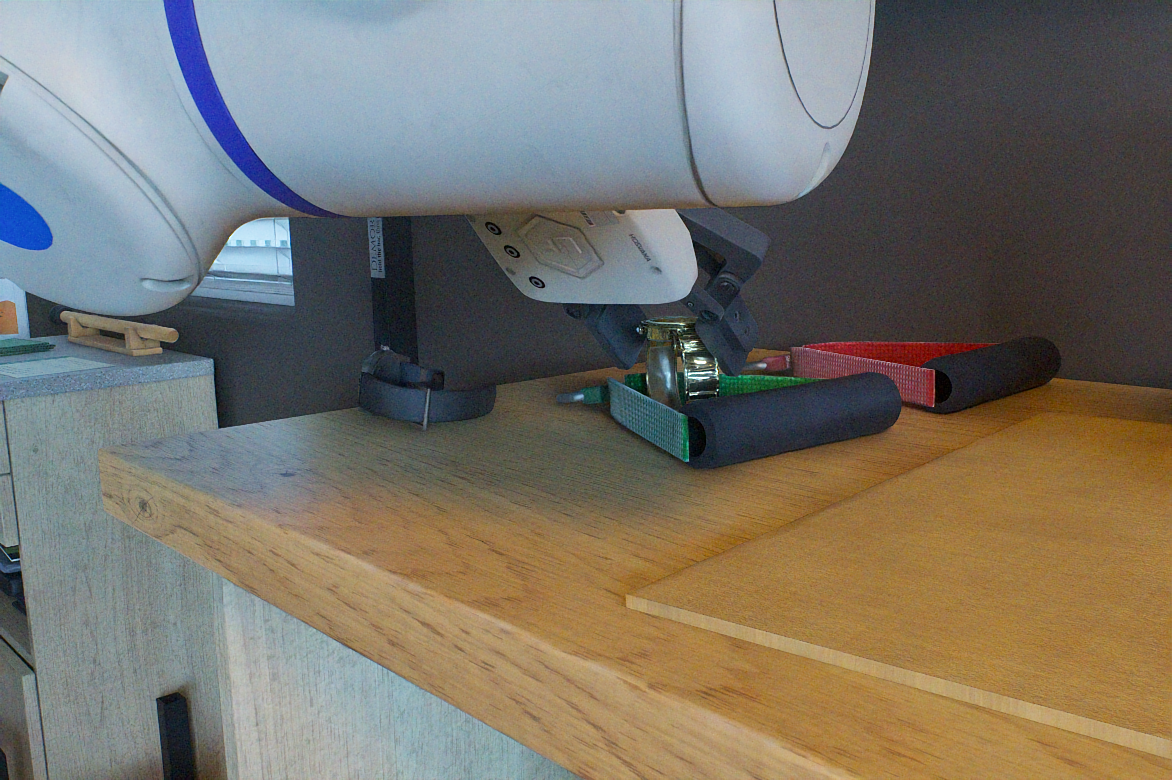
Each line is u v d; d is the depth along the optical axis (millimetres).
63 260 286
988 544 356
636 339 574
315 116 228
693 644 292
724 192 214
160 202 259
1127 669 260
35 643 1590
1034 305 722
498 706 317
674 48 186
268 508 441
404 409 589
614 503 433
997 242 735
